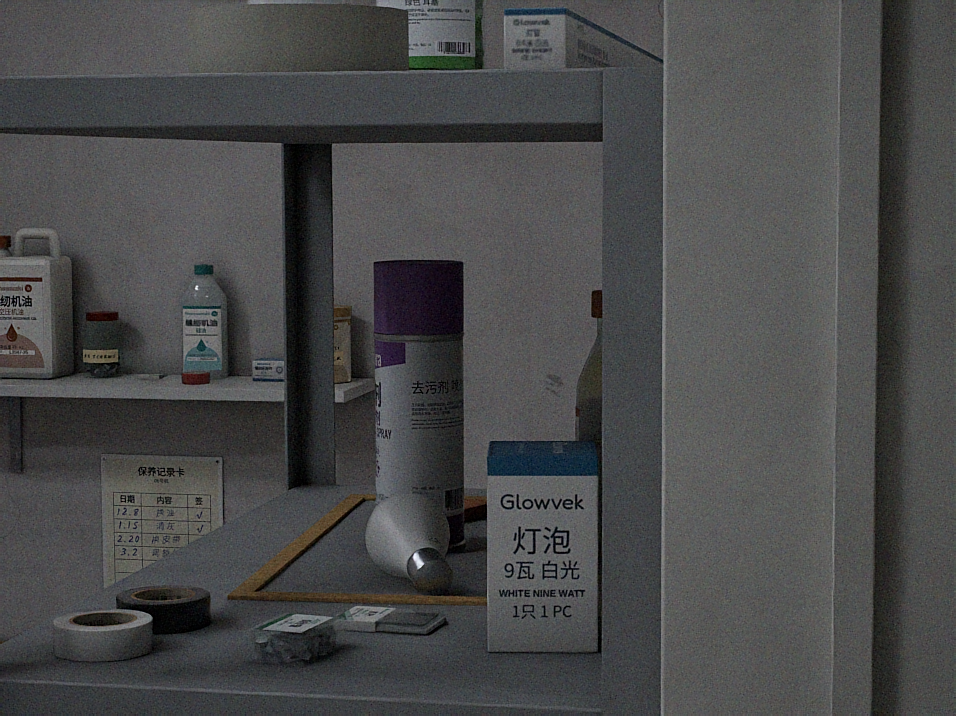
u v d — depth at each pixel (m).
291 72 1.029
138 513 3.615
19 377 3.512
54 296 3.494
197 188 3.541
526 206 3.427
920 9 0.776
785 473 0.802
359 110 1.022
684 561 0.814
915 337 0.787
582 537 1.137
